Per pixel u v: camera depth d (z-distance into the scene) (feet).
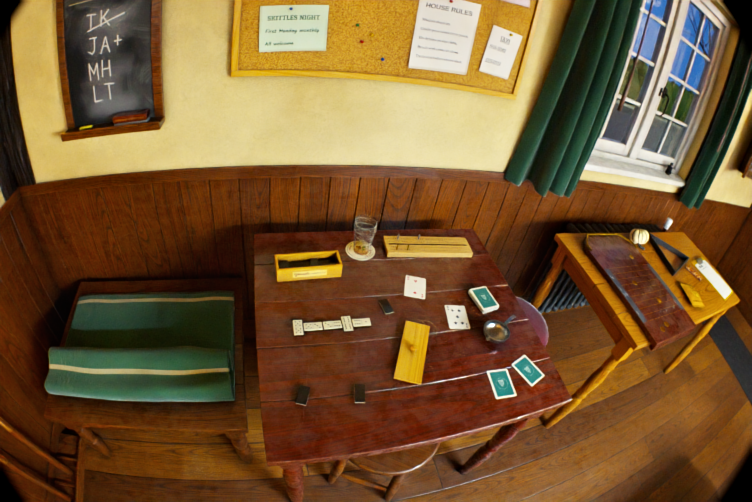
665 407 5.473
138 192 3.749
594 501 4.106
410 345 3.191
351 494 4.145
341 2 2.952
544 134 4.419
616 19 3.090
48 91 2.611
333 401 2.722
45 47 2.296
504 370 3.133
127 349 3.306
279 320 3.228
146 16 2.503
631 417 5.320
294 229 4.636
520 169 4.533
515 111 4.165
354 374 2.936
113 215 3.830
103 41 2.494
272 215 4.428
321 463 4.429
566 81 3.894
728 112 4.362
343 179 4.327
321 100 3.635
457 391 2.929
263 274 3.610
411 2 3.067
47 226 3.594
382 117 3.911
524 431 5.104
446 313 3.573
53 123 2.856
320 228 4.716
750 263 7.896
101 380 2.989
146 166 3.578
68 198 3.479
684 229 7.044
